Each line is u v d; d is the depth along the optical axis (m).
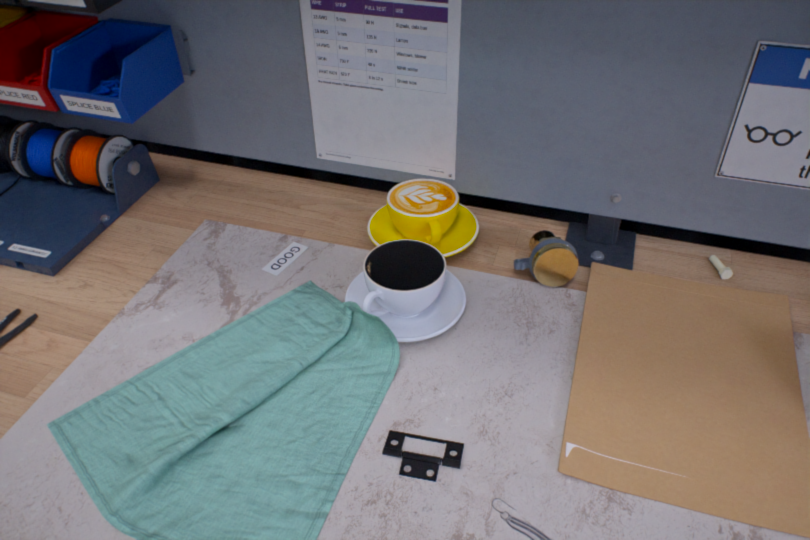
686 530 0.599
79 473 0.652
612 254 0.890
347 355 0.763
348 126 0.911
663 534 0.596
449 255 0.863
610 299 0.820
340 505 0.622
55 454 0.670
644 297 0.824
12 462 0.664
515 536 0.597
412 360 0.757
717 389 0.715
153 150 1.272
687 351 0.757
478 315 0.810
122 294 0.851
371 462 0.657
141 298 0.843
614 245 0.904
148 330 0.800
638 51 0.738
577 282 0.854
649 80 0.753
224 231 0.947
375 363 0.752
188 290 0.853
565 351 0.764
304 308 0.814
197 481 0.643
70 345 0.785
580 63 0.765
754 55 0.703
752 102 0.732
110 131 1.057
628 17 0.719
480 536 0.597
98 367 0.757
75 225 0.940
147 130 1.031
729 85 0.730
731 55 0.711
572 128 0.816
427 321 0.794
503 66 0.795
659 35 0.721
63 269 0.890
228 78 0.926
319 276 0.870
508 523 0.604
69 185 1.009
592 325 0.785
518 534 0.598
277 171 1.251
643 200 0.846
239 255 0.906
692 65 0.729
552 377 0.735
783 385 0.719
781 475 0.636
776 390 0.714
